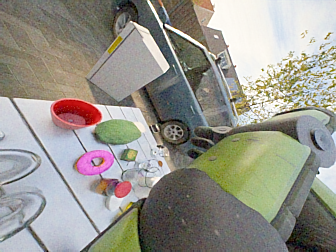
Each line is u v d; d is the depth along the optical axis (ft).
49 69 2.725
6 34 2.271
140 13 4.668
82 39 3.964
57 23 3.342
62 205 0.754
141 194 1.223
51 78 2.692
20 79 2.215
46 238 0.651
